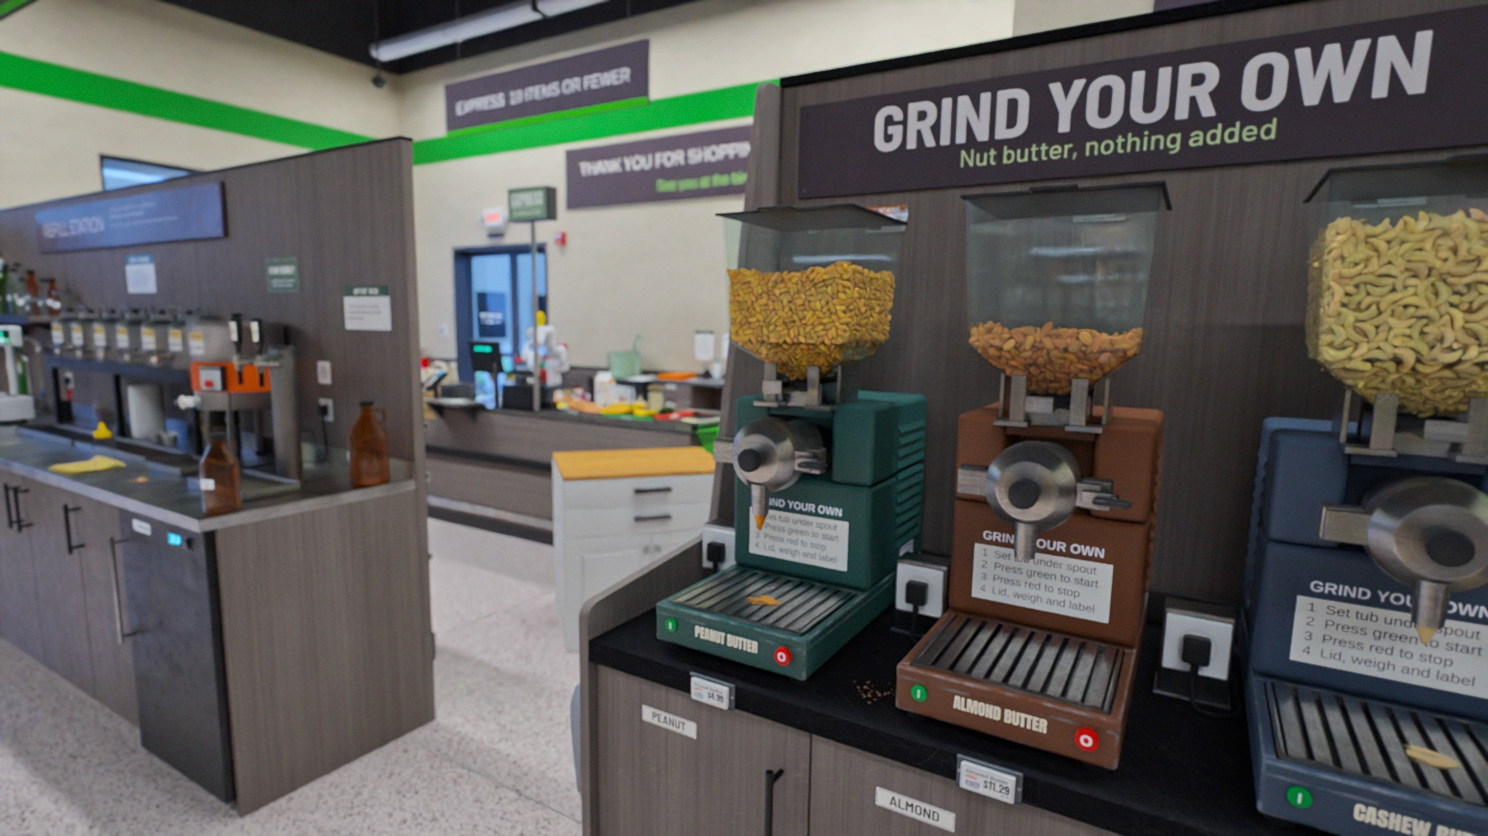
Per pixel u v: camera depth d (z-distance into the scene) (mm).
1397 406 889
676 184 7294
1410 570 812
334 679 2386
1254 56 1251
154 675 2326
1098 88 1374
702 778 1225
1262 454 1163
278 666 2233
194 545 2087
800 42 6498
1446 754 835
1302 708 931
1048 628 1165
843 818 1094
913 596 1304
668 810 1271
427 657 2677
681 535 3397
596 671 1326
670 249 7442
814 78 1658
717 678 1168
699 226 7237
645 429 4287
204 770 2211
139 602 2326
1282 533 993
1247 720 1019
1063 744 935
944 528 1627
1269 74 1243
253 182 2911
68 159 6694
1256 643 1025
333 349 2751
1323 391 1261
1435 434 822
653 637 1315
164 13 7206
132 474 2575
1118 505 937
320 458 2852
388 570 2517
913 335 1617
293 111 8278
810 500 1354
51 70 6546
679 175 7265
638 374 7653
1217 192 1308
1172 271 1356
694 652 1258
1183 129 1313
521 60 8202
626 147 7559
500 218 8560
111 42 6883
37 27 6448
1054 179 1440
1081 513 1139
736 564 1462
